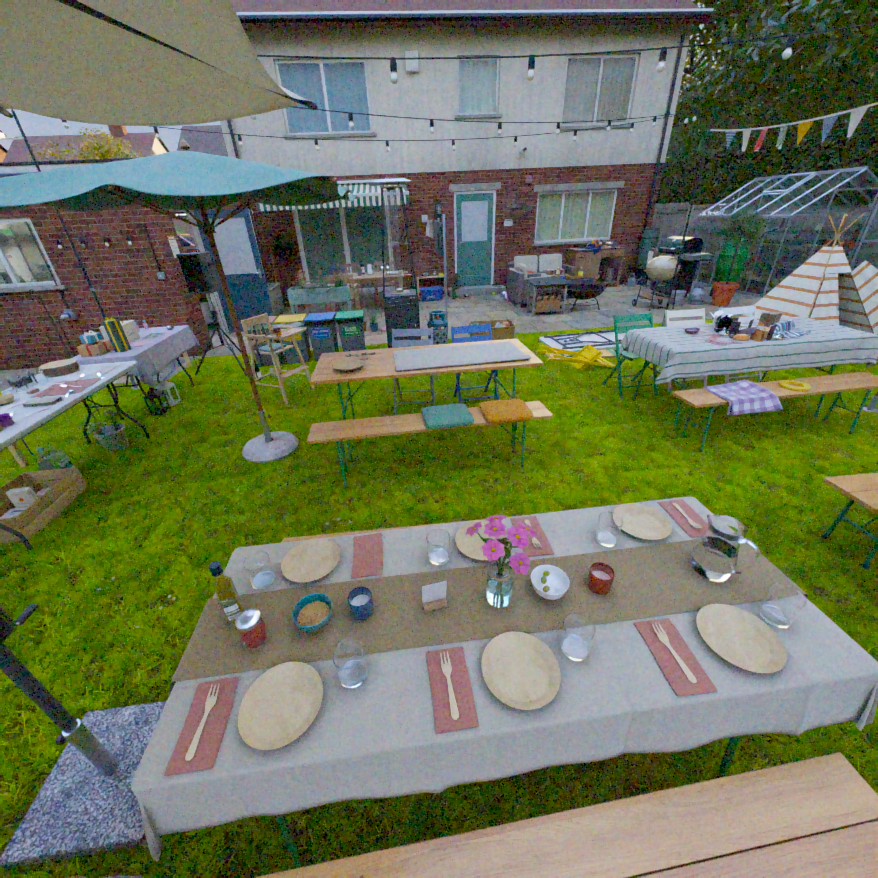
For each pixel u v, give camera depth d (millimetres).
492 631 1124
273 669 1039
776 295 5923
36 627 2077
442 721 928
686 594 1203
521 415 2878
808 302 5471
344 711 960
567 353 5190
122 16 810
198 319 6279
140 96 1189
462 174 8894
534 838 970
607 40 8050
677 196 15060
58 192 1920
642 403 4074
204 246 6762
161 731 939
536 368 5078
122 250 5476
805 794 1019
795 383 3230
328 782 915
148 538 2608
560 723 922
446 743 902
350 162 8540
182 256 4739
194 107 1270
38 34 964
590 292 7471
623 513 1528
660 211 9751
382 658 1072
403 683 1012
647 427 3631
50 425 4200
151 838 889
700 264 9714
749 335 3452
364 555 1394
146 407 4511
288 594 1266
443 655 1067
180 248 5932
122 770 1466
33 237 5265
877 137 8753
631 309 7758
